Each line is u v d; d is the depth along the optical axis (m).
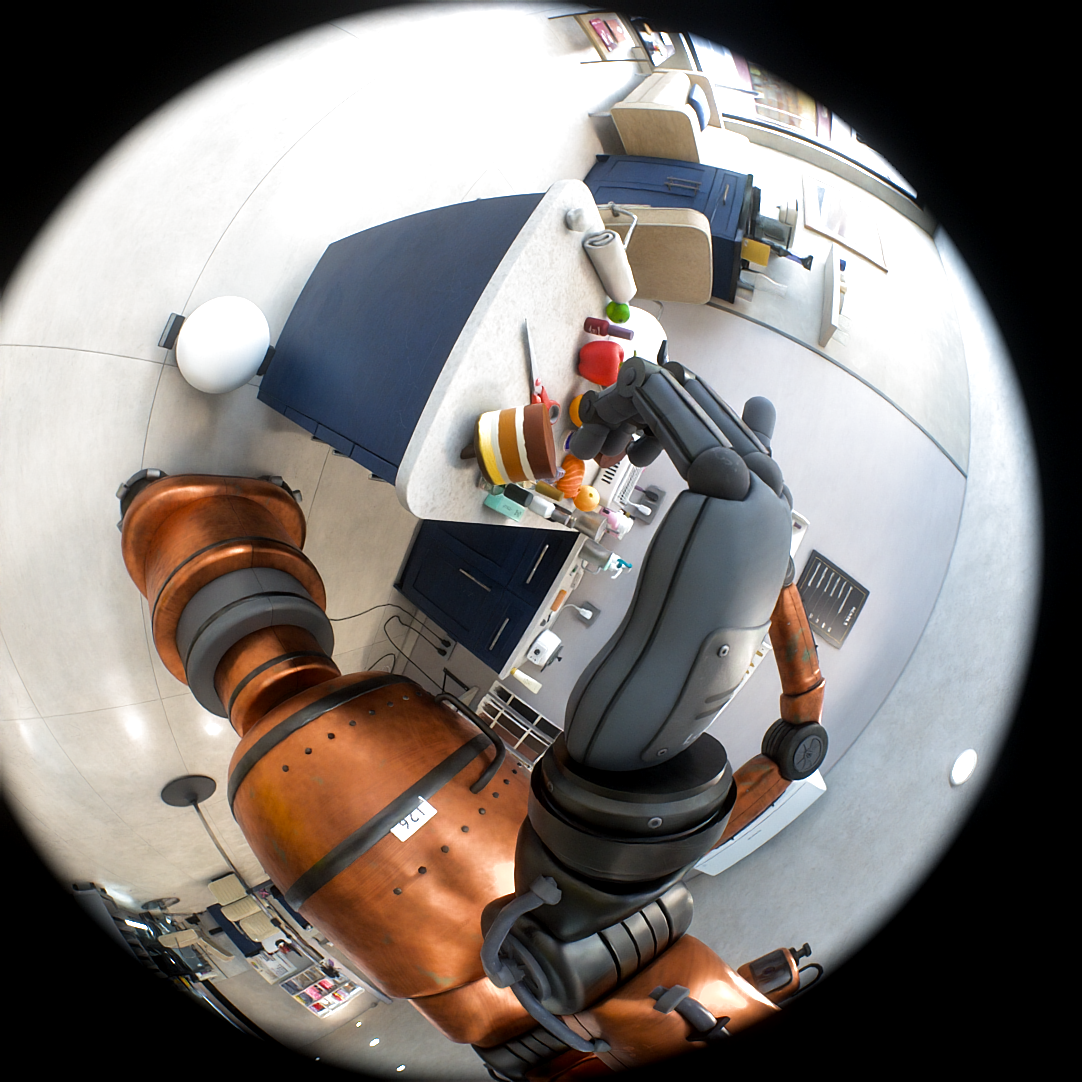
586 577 1.476
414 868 0.172
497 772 0.295
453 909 0.148
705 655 0.054
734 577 0.052
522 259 0.263
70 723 0.331
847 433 0.814
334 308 0.468
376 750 0.262
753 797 0.271
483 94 0.359
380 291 0.399
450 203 0.711
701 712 0.059
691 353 1.179
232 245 0.384
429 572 1.526
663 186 0.732
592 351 0.427
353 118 0.279
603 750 0.065
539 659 1.344
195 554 0.390
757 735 1.023
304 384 0.498
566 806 0.063
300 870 0.155
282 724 0.256
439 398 0.306
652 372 0.071
